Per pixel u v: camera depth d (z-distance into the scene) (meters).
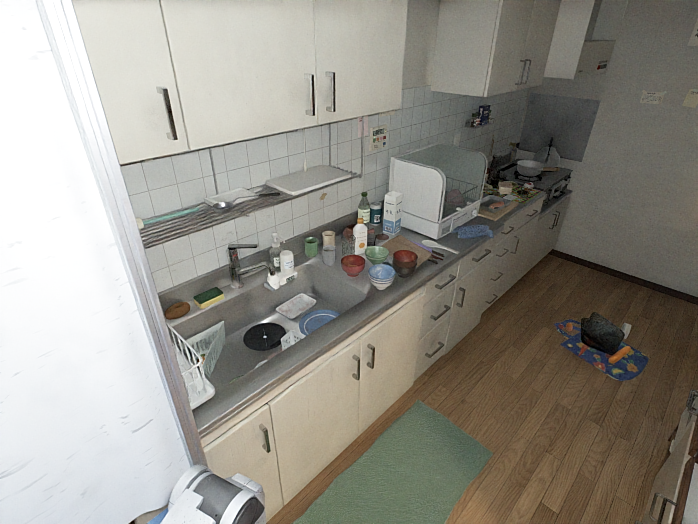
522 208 2.542
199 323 1.563
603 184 3.138
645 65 2.704
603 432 2.040
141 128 0.934
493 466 1.877
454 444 1.965
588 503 1.734
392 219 2.099
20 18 0.463
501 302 2.998
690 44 2.516
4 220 0.524
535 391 2.266
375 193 2.265
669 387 2.300
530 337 2.661
